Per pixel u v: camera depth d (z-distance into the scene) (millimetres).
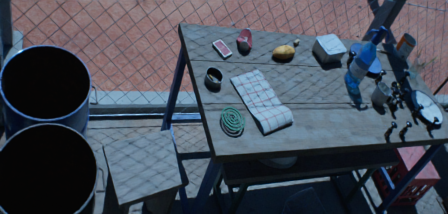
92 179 1632
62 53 1837
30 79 1862
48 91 1968
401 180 2527
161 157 1737
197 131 2540
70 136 1607
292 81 1931
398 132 2005
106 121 2326
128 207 1612
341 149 1789
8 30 2336
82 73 1849
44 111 2041
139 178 1634
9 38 2371
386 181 2646
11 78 1739
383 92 2105
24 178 1669
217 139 1519
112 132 2294
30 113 1990
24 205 1777
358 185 2496
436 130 2154
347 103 1998
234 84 1742
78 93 1944
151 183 1640
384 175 2662
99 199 2019
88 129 2247
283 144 1639
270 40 2080
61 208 1913
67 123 1648
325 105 1913
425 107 2253
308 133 1741
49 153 1665
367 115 1993
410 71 2461
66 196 1860
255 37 2045
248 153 1538
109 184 1786
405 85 2327
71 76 1908
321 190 2633
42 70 1874
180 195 1985
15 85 1792
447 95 3965
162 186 1651
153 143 1767
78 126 1734
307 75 2011
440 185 3152
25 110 1949
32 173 1691
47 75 1904
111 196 1777
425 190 2811
